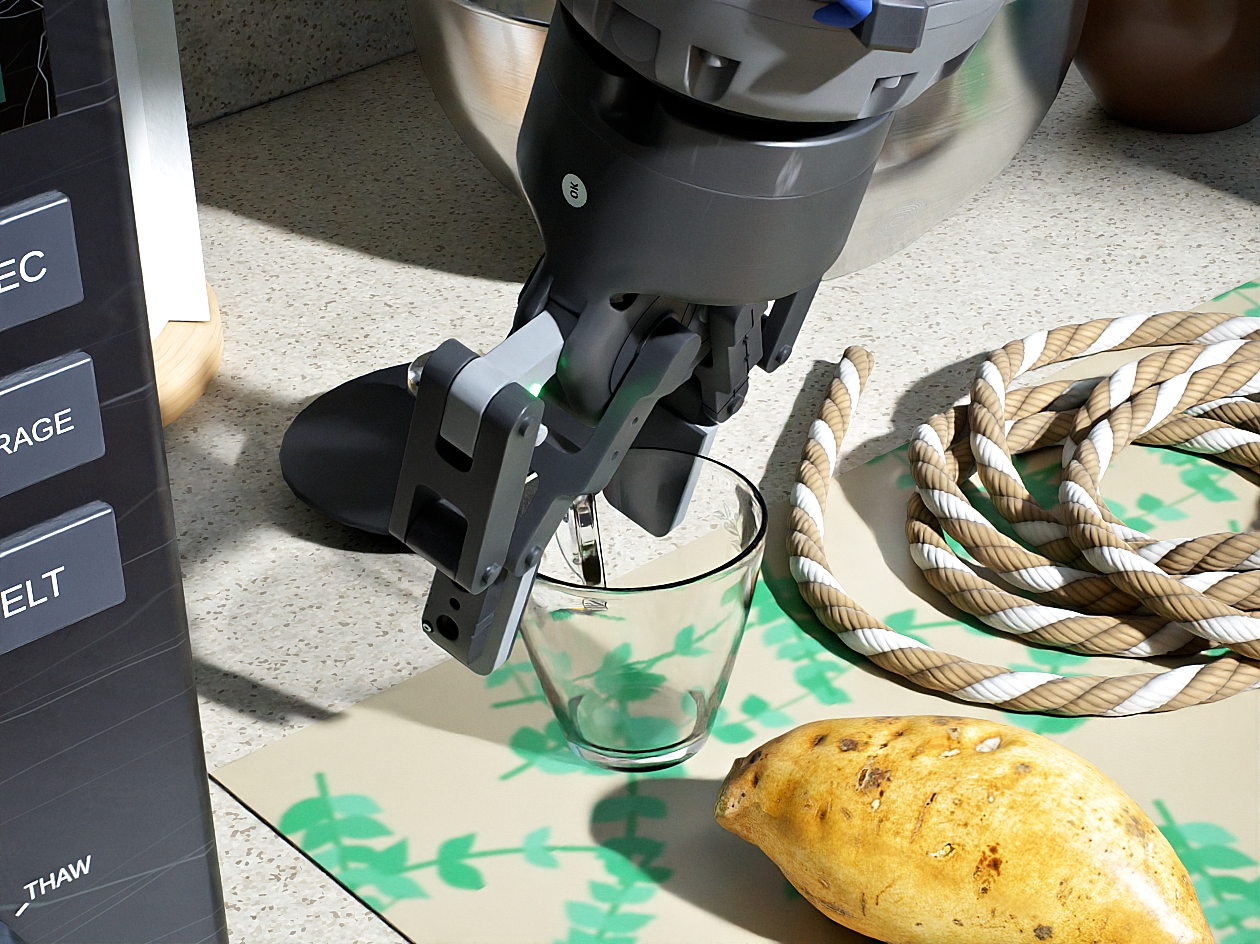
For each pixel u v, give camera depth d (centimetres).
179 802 59.2
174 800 59.1
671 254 65.7
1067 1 92.9
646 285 66.3
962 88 90.7
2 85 50.6
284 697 80.1
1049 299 96.7
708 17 60.3
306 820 75.4
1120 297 96.7
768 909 72.0
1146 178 103.6
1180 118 105.7
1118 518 85.6
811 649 80.8
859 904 68.7
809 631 81.5
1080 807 67.2
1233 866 72.7
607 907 72.2
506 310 97.4
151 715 57.9
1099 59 104.9
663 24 60.9
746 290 66.5
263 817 75.6
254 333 96.7
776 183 64.5
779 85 61.3
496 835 74.7
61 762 57.0
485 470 66.9
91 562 55.3
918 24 59.2
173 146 91.7
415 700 79.5
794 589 83.2
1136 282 97.5
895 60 61.4
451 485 67.8
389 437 87.9
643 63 62.4
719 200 64.6
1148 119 106.3
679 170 64.3
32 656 55.6
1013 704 77.8
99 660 56.6
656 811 75.2
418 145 107.8
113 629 56.6
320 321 97.2
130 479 55.5
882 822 68.2
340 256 100.9
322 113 110.4
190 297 94.2
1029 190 103.2
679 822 74.8
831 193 65.6
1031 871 66.8
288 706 79.7
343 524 87.1
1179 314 93.3
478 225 102.5
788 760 70.3
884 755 69.1
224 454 90.6
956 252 99.6
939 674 78.3
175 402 92.1
